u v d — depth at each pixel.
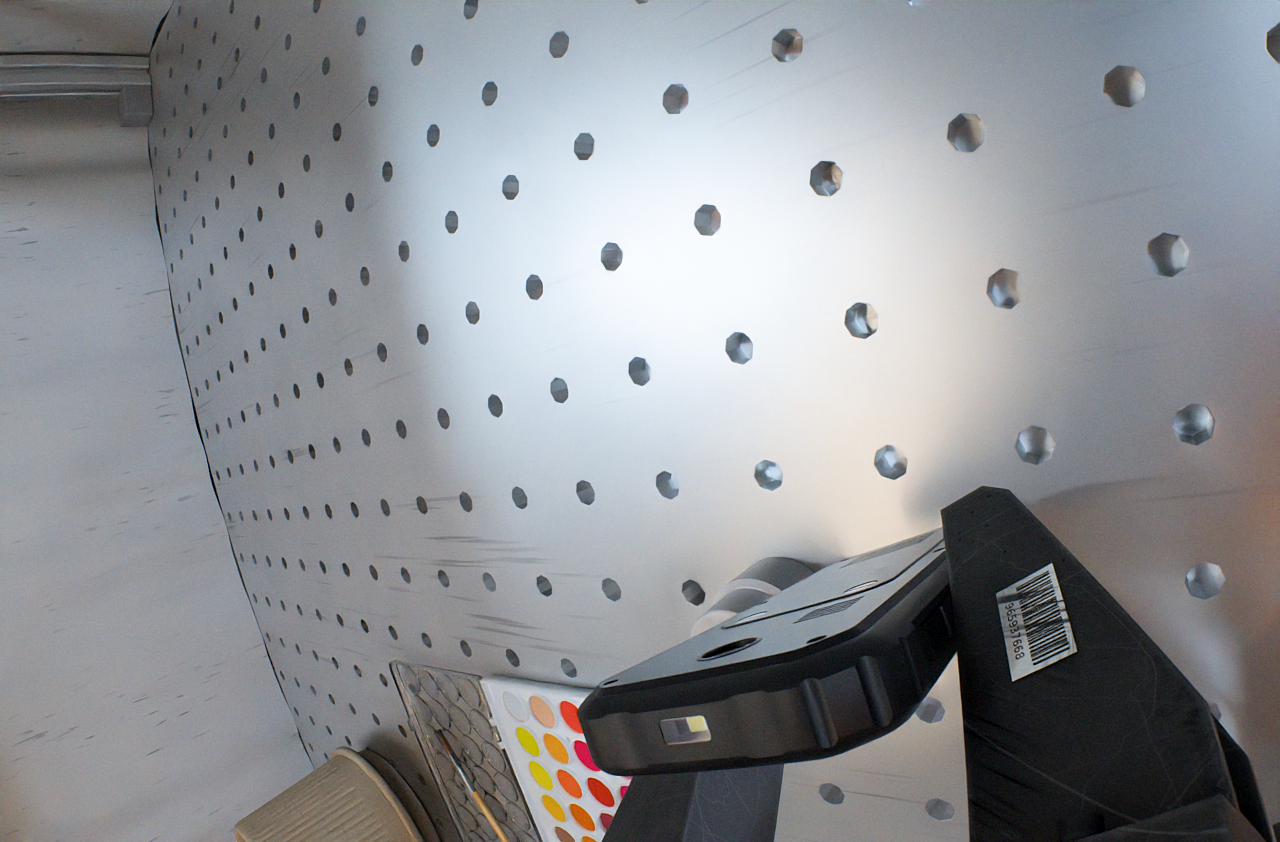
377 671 0.528
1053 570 0.093
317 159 0.420
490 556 0.383
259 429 0.578
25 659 0.525
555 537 0.343
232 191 0.525
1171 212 0.156
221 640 0.695
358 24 0.366
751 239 0.241
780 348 0.244
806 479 0.249
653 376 0.282
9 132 0.551
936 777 0.237
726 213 0.245
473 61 0.309
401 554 0.450
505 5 0.289
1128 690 0.070
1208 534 0.165
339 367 0.450
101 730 0.571
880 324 0.219
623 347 0.289
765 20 0.217
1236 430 0.155
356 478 0.468
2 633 0.512
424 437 0.399
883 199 0.209
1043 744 0.075
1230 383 0.154
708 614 0.235
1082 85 0.163
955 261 0.199
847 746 0.081
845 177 0.215
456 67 0.317
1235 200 0.144
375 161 0.376
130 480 0.645
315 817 0.492
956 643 0.100
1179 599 0.173
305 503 0.541
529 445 0.340
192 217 0.606
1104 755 0.067
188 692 0.656
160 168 0.662
